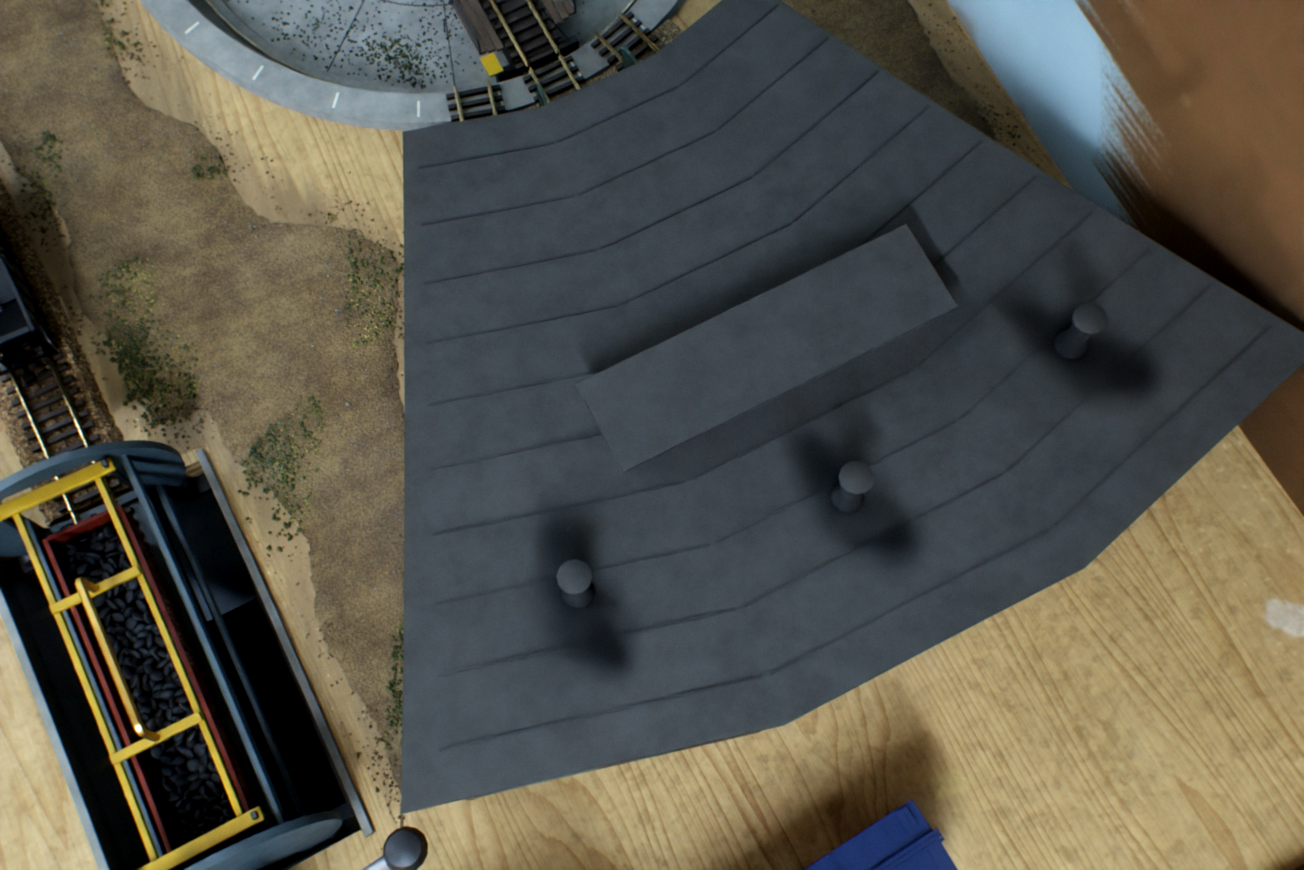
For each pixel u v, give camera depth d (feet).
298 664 2.202
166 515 2.397
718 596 1.917
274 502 2.291
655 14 2.561
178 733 2.088
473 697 1.870
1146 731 2.188
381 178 2.474
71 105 2.506
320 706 2.192
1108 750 2.178
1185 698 2.204
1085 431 1.990
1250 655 2.225
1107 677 2.212
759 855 2.127
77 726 2.275
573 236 2.118
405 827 1.899
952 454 1.983
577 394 2.025
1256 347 2.025
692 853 2.127
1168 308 2.050
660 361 1.977
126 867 2.200
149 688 2.110
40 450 2.302
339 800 3.208
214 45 2.533
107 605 2.146
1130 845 2.136
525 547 1.944
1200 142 2.090
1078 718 2.193
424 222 2.126
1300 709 2.200
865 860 1.969
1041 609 2.244
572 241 2.115
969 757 2.173
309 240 2.432
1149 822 2.147
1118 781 2.164
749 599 1.915
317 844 2.144
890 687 2.205
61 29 2.552
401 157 2.487
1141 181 2.269
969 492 1.963
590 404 1.957
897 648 1.887
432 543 1.947
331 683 2.202
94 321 2.383
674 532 1.950
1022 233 2.100
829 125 2.174
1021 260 2.085
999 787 2.160
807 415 2.008
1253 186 2.027
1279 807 2.156
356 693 2.197
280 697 3.278
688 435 1.943
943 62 2.549
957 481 1.969
